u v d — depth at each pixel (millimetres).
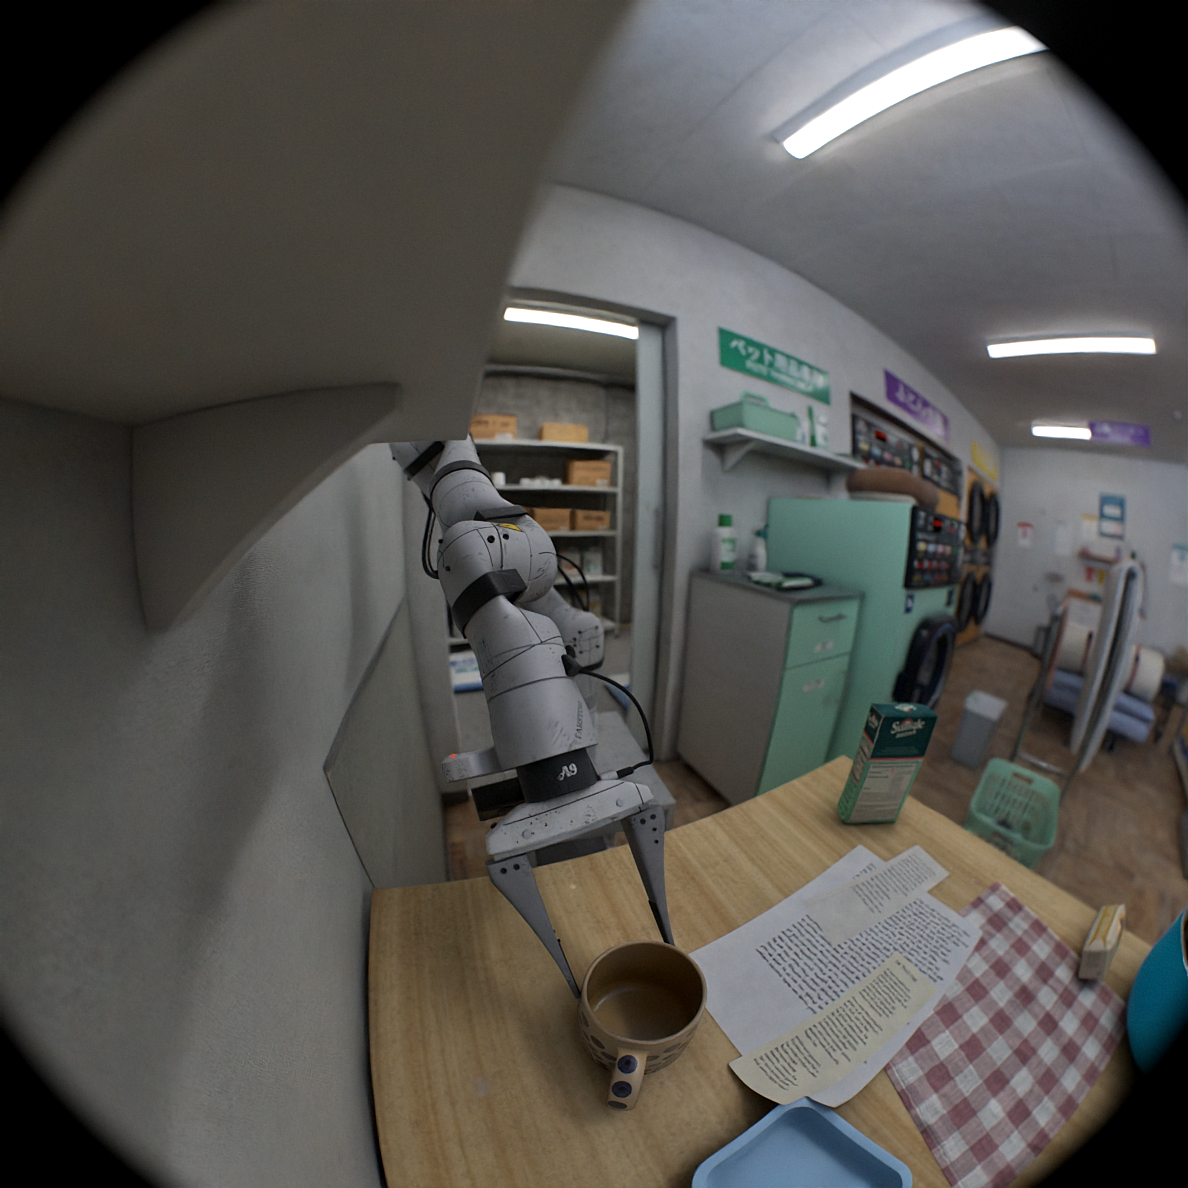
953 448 2356
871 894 297
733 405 1299
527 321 2290
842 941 252
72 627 57
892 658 1111
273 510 119
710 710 1501
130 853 62
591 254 1107
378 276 57
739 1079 144
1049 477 2449
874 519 1135
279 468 116
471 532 290
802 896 321
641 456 1508
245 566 205
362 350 92
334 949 205
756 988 226
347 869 300
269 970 115
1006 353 1245
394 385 125
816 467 1724
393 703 751
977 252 694
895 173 533
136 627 95
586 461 3315
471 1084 143
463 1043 178
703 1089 141
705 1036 189
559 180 946
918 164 435
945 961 182
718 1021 200
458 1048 173
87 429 53
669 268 1219
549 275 1087
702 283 1283
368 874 353
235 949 98
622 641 3601
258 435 109
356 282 57
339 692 407
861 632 1234
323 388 115
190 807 111
